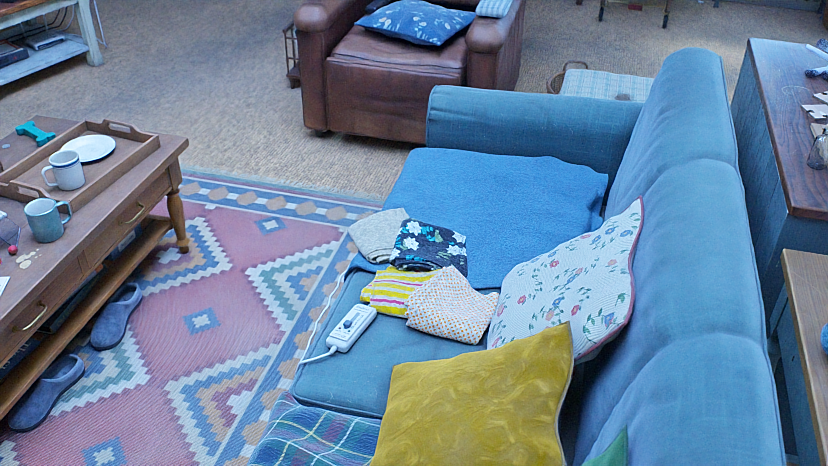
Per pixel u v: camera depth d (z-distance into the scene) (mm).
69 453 1977
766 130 1828
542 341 1454
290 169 3164
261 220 2855
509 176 2288
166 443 2013
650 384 1180
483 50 2882
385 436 1413
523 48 4258
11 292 1830
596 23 4603
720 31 4547
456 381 1452
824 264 1477
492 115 2382
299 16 3006
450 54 3062
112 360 2255
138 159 2323
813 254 1503
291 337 2351
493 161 2380
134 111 3569
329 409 1605
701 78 1951
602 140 2322
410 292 1814
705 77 1957
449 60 3021
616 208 2014
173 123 3476
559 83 3545
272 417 1567
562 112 2336
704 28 4581
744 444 1005
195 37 4319
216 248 2710
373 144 3345
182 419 2080
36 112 3551
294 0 4842
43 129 2499
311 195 2998
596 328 1406
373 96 3088
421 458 1322
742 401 1062
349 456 1467
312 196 2993
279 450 1477
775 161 1694
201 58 4079
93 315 2413
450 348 1711
